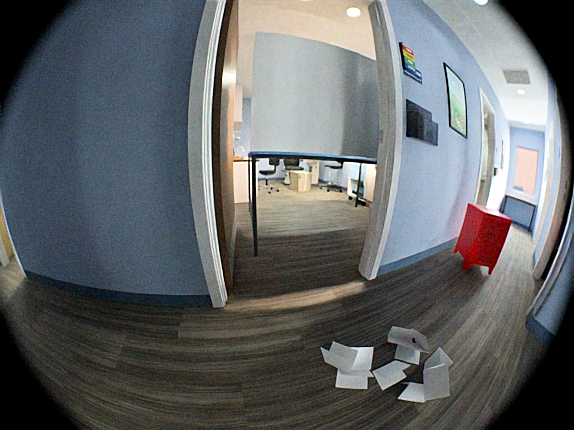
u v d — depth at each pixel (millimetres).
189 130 605
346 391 436
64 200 482
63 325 344
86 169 502
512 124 1563
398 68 710
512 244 1211
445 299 806
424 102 840
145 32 376
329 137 1265
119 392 247
